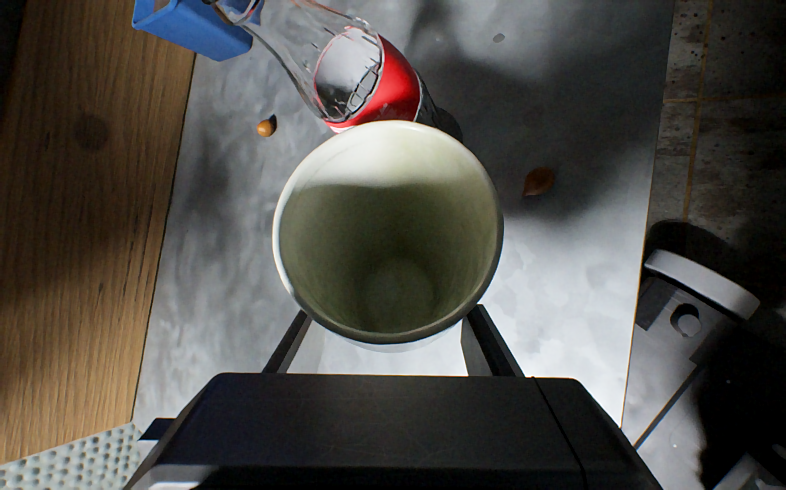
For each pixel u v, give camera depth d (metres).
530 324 0.200
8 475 0.436
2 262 0.328
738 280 0.774
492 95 0.228
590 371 0.182
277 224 0.110
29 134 0.333
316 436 0.064
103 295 0.400
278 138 0.346
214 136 0.412
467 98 0.238
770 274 0.746
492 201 0.111
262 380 0.077
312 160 0.123
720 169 0.809
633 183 0.181
